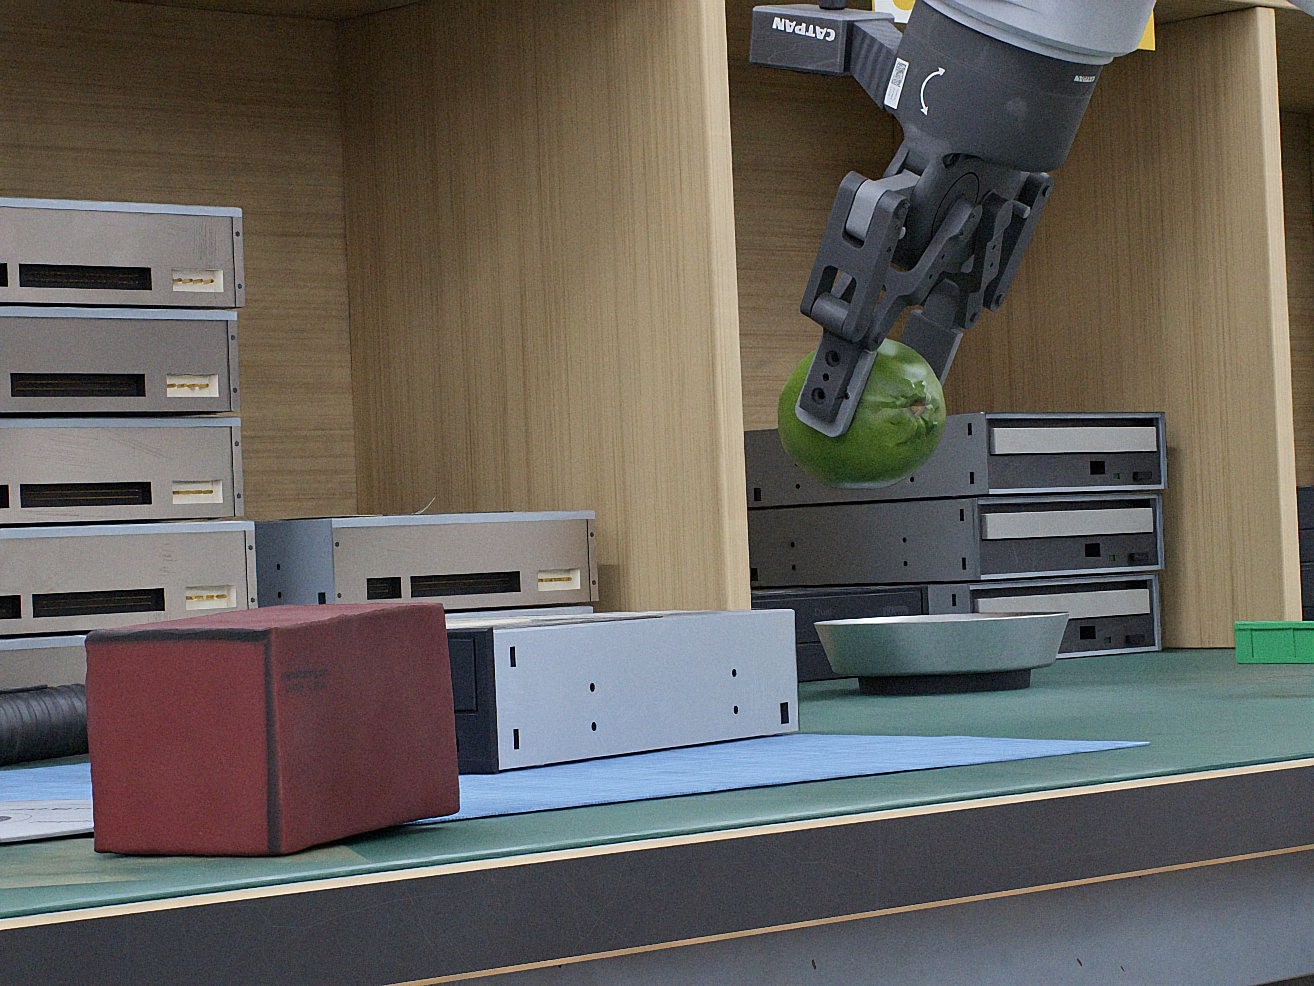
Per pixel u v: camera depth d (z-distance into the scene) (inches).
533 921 28.79
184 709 29.06
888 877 31.81
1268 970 37.35
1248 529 67.75
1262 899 37.33
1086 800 33.81
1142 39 64.52
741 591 56.85
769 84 72.22
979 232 50.81
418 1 62.43
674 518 57.54
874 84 50.32
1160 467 68.21
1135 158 69.70
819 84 73.27
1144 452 68.30
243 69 62.76
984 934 34.18
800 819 31.27
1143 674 57.75
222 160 62.35
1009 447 64.75
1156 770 34.85
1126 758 36.74
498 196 60.82
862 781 34.96
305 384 63.46
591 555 57.51
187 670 29.04
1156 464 68.12
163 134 61.48
